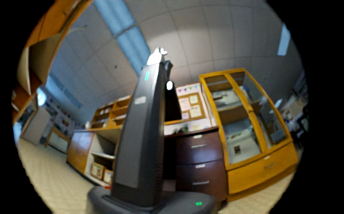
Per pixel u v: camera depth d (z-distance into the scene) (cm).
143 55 180.0
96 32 125.2
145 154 24.4
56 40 25.6
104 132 129.6
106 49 161.6
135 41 154.8
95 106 320.0
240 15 75.4
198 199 23.2
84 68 191.8
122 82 235.5
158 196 19.5
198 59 177.6
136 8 99.6
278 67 116.3
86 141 127.1
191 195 31.2
